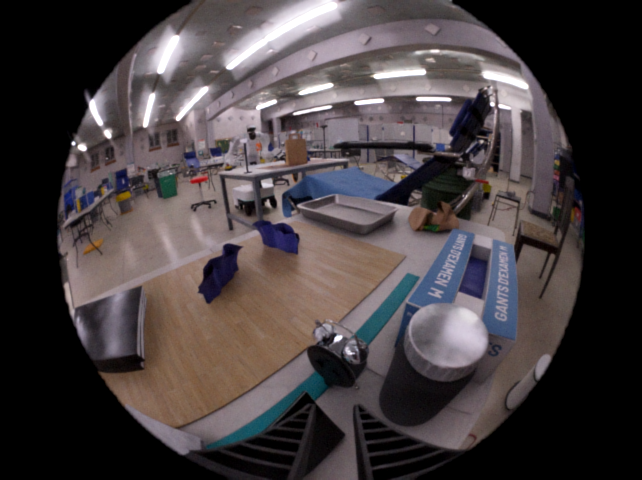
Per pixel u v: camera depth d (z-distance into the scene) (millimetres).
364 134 8537
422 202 2092
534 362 555
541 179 2422
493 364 135
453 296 192
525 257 1558
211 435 116
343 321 273
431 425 123
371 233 530
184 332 240
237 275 375
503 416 357
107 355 133
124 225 3124
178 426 110
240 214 3154
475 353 90
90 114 3006
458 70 5307
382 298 310
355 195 1289
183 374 178
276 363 210
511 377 579
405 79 7870
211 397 159
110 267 1685
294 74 5757
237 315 281
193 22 2173
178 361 193
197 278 364
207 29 2763
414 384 103
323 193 1455
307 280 359
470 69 4695
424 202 2043
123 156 10324
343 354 161
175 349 210
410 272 366
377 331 250
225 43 3811
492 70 4041
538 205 2619
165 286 334
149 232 2669
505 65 3073
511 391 478
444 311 125
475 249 293
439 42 2749
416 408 107
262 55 5199
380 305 295
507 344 123
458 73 5610
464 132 749
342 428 139
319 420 118
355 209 698
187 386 164
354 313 285
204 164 4835
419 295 201
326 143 10017
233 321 269
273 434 58
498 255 252
